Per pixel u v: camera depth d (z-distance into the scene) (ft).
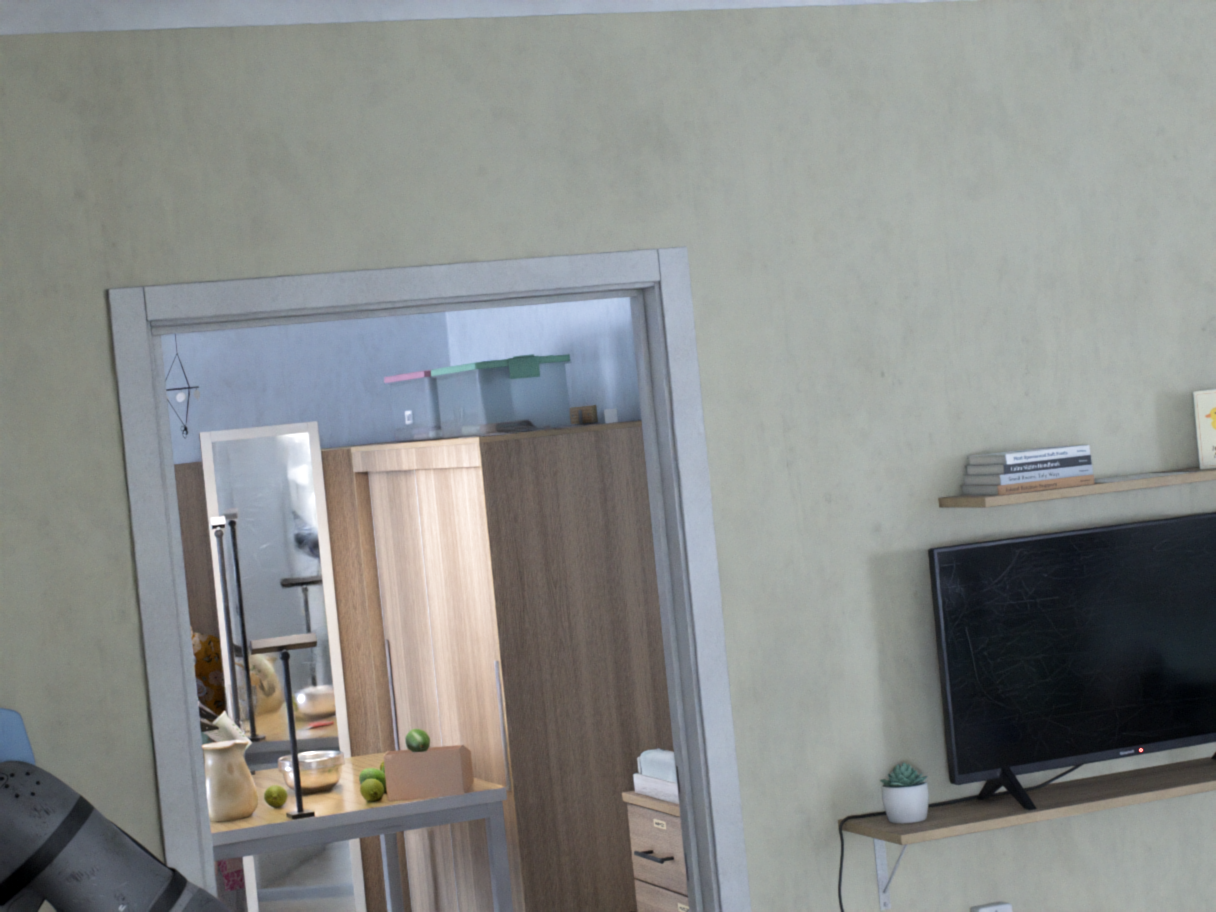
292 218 14.120
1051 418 15.915
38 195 13.601
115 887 9.098
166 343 28.422
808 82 15.326
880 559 15.448
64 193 13.653
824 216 15.350
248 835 21.172
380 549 25.856
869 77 15.482
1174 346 16.265
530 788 22.449
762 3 15.186
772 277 15.213
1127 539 15.586
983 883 15.673
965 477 15.595
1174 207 16.285
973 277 15.726
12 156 13.554
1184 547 15.739
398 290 14.300
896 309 15.521
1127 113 16.166
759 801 15.117
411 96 14.391
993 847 15.704
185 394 28.492
